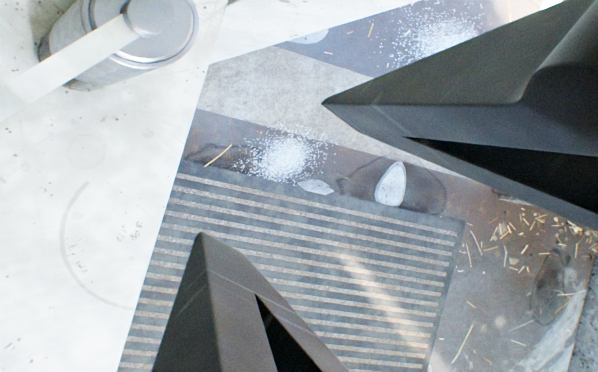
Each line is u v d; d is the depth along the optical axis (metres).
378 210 1.608
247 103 1.448
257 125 1.465
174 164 0.457
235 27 0.594
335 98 0.115
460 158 0.100
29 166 0.417
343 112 0.115
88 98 0.430
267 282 0.118
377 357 1.627
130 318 0.449
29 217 0.418
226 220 1.438
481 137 0.084
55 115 0.422
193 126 1.401
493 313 1.791
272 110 1.474
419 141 0.105
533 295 1.852
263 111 1.466
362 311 1.601
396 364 1.651
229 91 1.428
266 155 1.478
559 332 1.903
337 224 1.560
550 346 1.890
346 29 1.552
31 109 0.416
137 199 0.447
